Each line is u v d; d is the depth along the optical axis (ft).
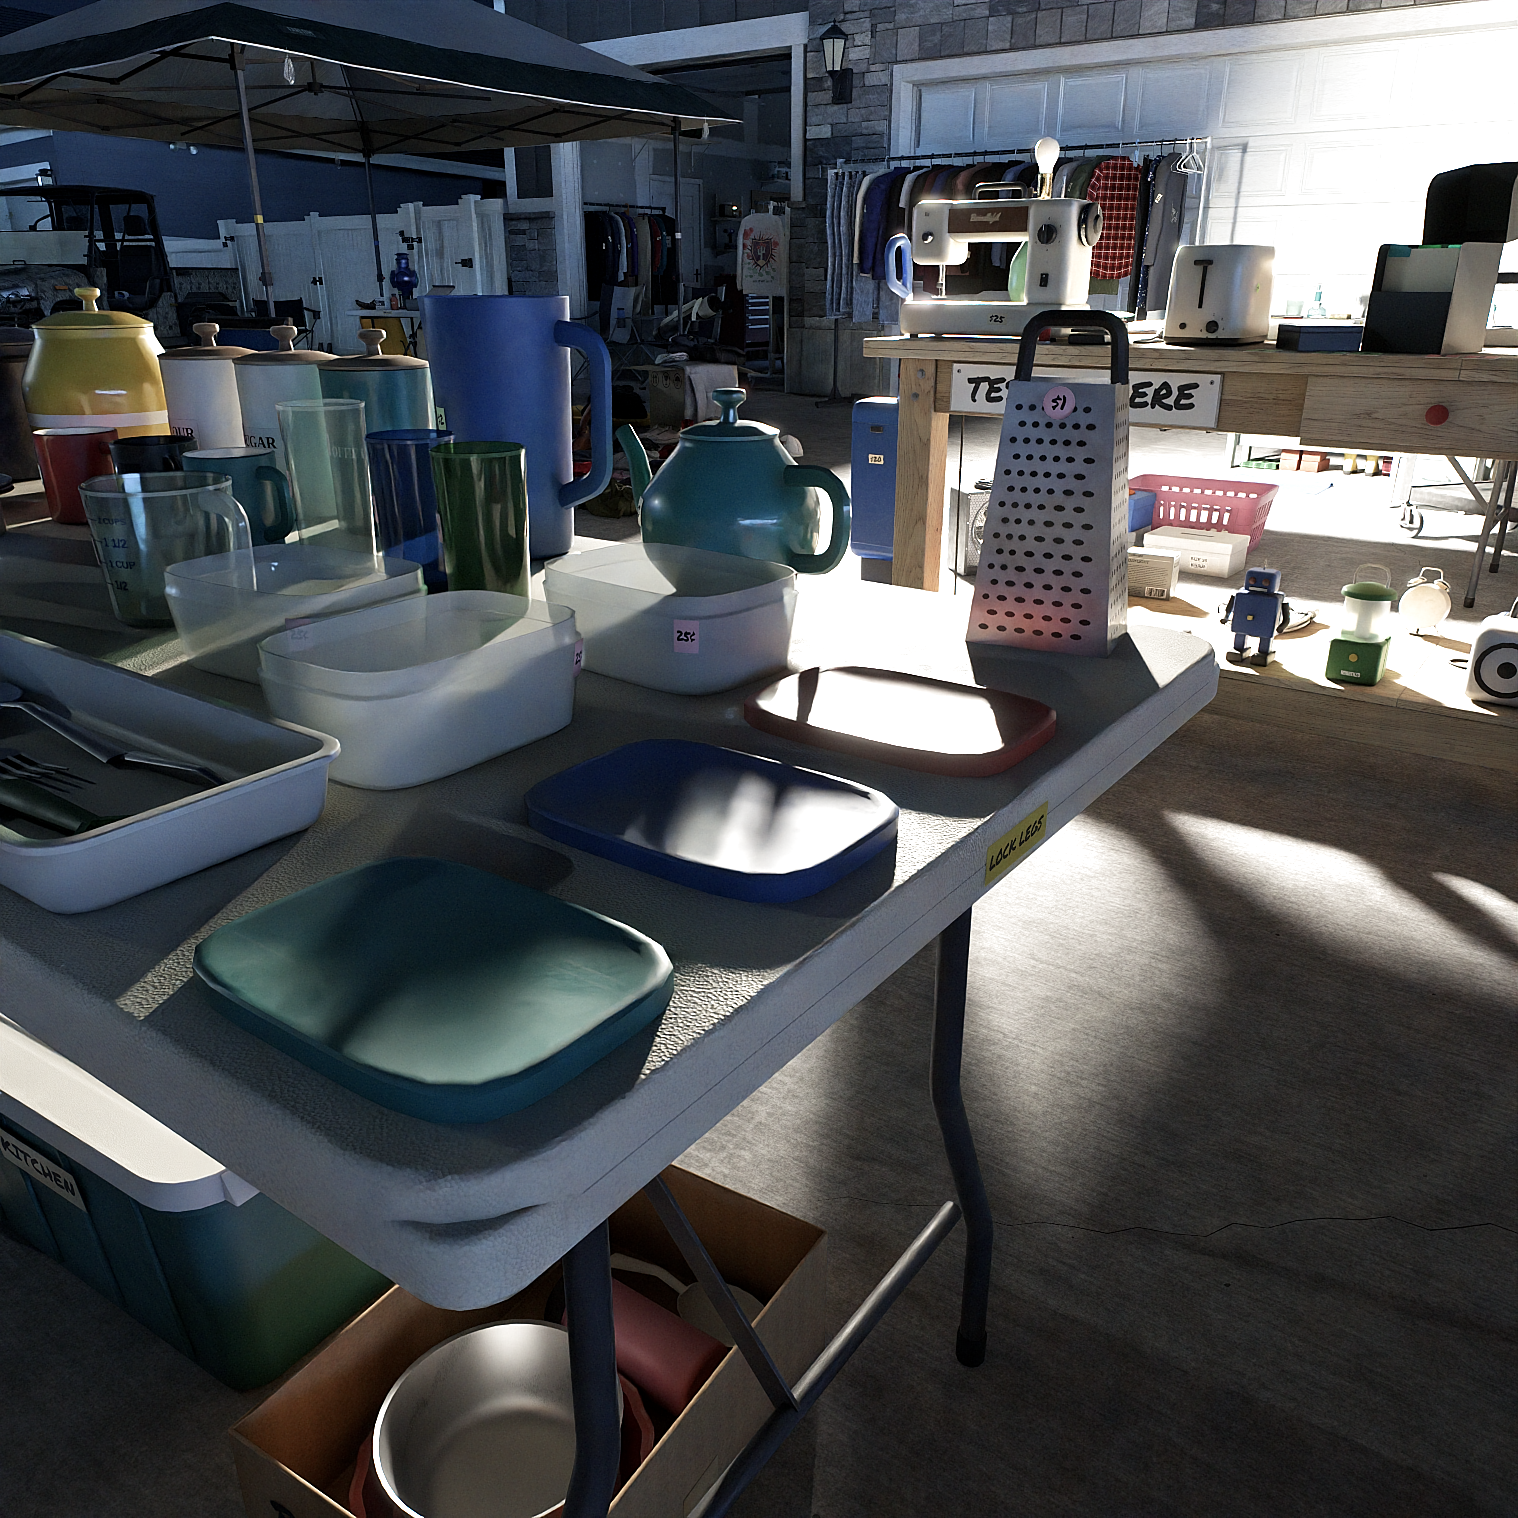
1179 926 6.595
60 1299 4.195
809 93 33.414
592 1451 2.189
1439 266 7.222
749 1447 2.784
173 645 2.961
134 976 1.559
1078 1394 3.835
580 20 37.451
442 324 3.565
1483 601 13.174
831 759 2.258
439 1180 1.213
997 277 29.261
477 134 33.834
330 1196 1.280
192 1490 3.534
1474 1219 4.545
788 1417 2.860
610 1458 2.208
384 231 44.517
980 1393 3.839
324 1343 4.021
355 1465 3.414
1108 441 2.724
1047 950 6.361
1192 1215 4.566
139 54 20.165
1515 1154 4.881
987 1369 3.923
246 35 19.692
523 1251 1.240
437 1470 3.530
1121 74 29.767
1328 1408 3.787
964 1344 3.901
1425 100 26.390
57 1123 3.538
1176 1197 4.655
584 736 2.372
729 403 3.242
